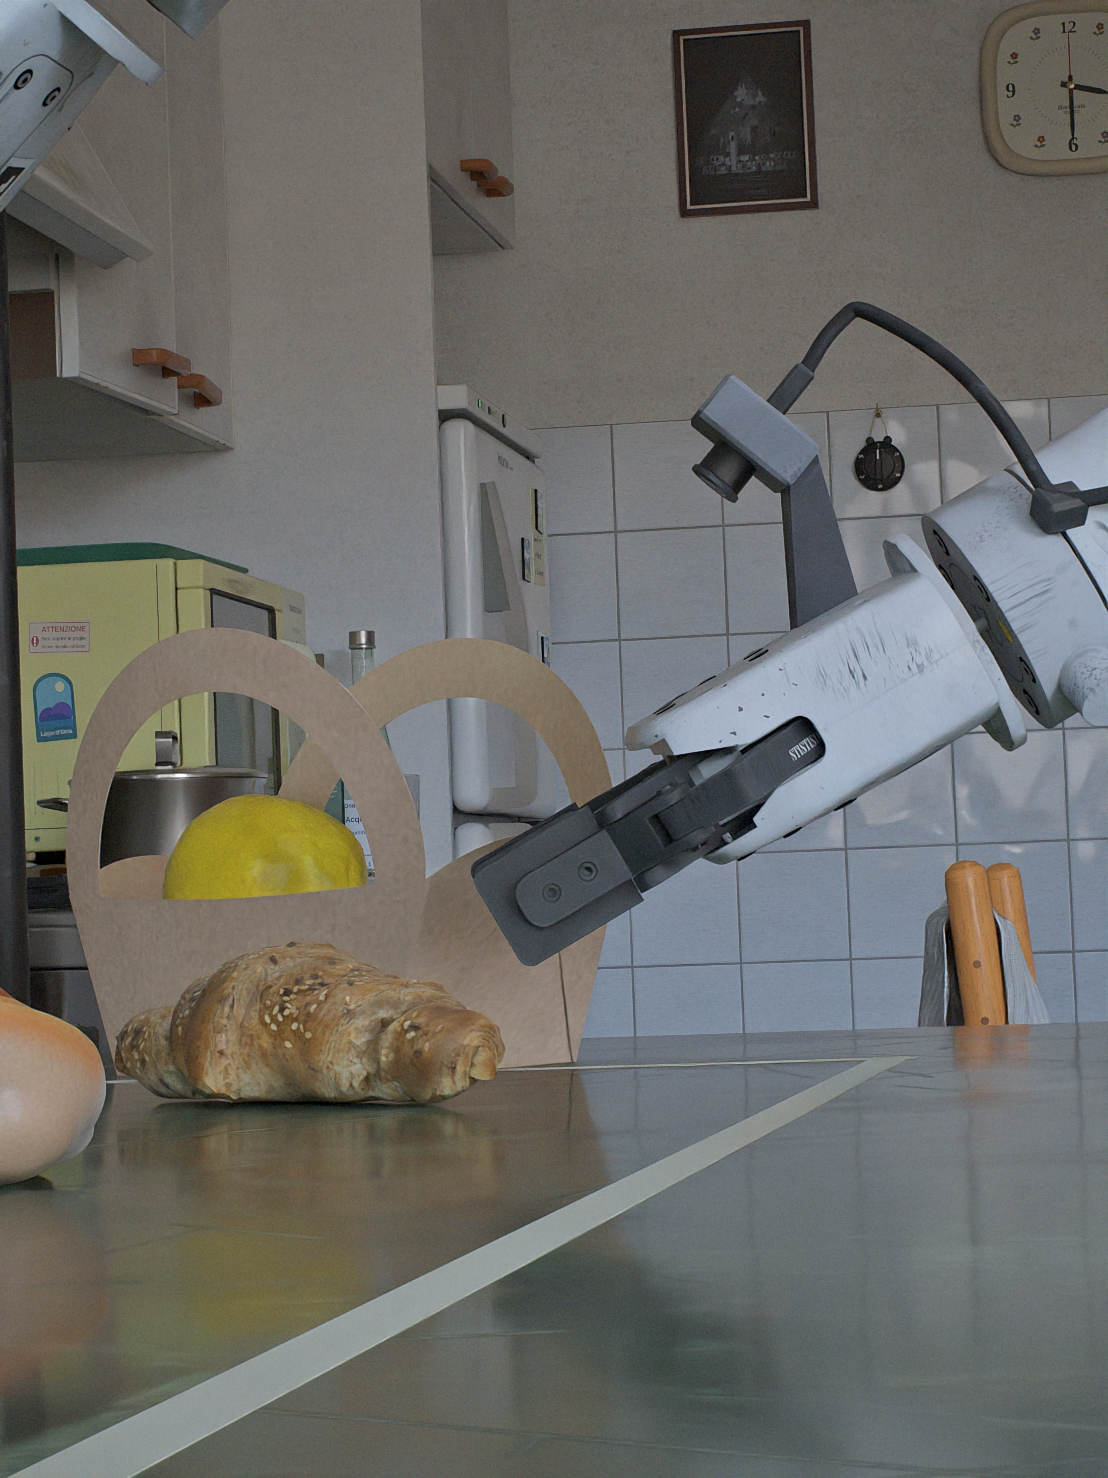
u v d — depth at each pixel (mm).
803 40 4951
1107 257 4890
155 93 4068
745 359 4966
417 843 1213
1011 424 1064
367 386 4396
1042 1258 545
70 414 4057
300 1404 414
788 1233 602
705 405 1076
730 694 1043
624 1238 604
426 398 4383
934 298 4926
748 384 4964
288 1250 605
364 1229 640
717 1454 365
